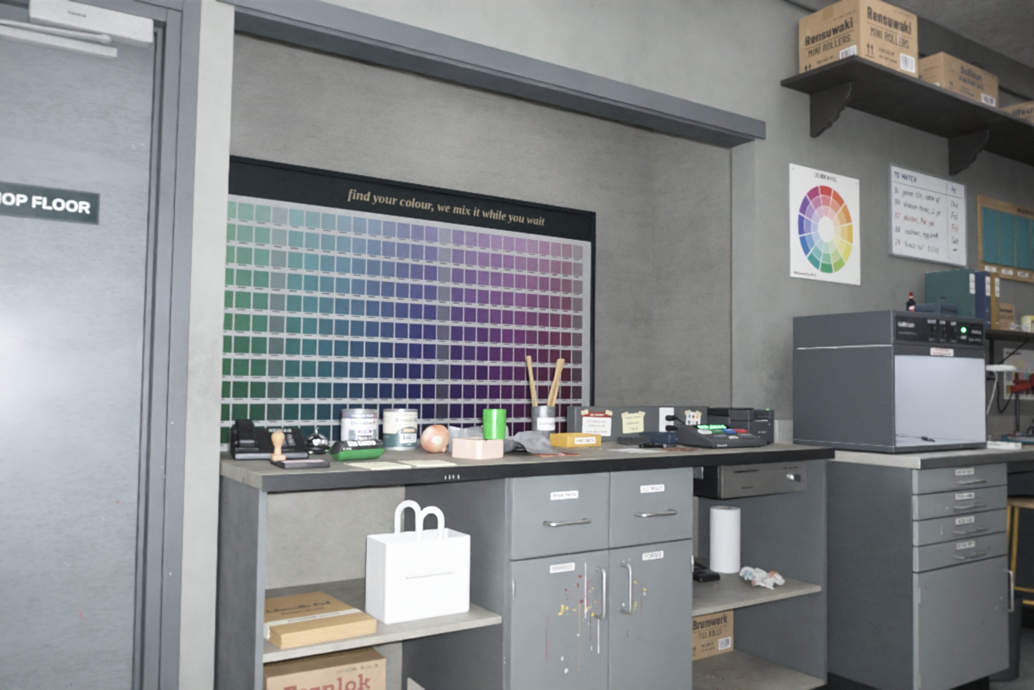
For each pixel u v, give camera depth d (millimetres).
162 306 2054
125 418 2073
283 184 4251
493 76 2635
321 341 4331
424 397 4643
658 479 2477
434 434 2450
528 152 5127
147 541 2015
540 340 5087
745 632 3185
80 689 1994
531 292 5064
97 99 2065
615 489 2386
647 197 5650
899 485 2824
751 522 3184
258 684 1837
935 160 3978
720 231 5148
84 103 2048
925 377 3411
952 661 2855
